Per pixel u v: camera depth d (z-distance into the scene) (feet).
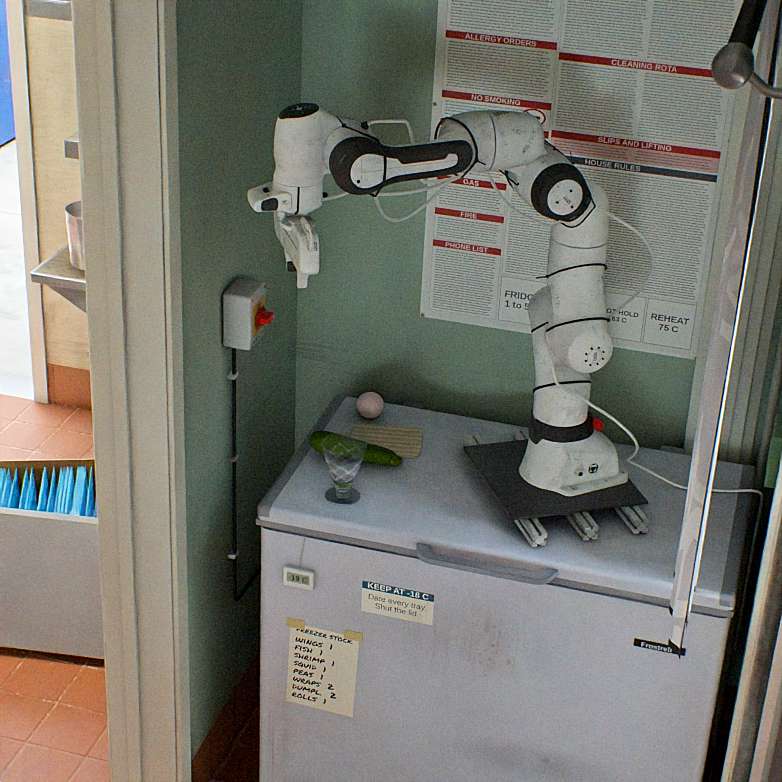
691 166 10.638
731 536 10.203
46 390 17.022
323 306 11.934
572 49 10.515
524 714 10.458
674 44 10.308
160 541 10.169
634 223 10.931
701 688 9.966
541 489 10.401
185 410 10.016
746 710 5.189
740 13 4.721
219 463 10.842
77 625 13.005
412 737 10.821
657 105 10.519
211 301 10.143
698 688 9.972
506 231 11.230
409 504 10.394
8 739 12.220
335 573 10.385
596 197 9.557
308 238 8.923
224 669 11.754
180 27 8.896
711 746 12.414
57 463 14.165
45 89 15.440
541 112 10.768
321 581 10.447
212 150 9.707
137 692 10.767
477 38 10.666
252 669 12.478
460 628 10.294
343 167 8.713
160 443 9.821
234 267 10.463
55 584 12.997
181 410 9.833
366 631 10.526
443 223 11.341
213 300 10.176
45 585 13.007
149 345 9.518
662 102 10.501
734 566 9.888
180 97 9.069
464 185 11.165
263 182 10.746
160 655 10.606
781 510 9.214
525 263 11.298
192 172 9.446
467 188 11.169
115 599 10.499
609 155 10.766
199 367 10.133
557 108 10.723
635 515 10.196
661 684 10.039
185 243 9.530
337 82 11.100
